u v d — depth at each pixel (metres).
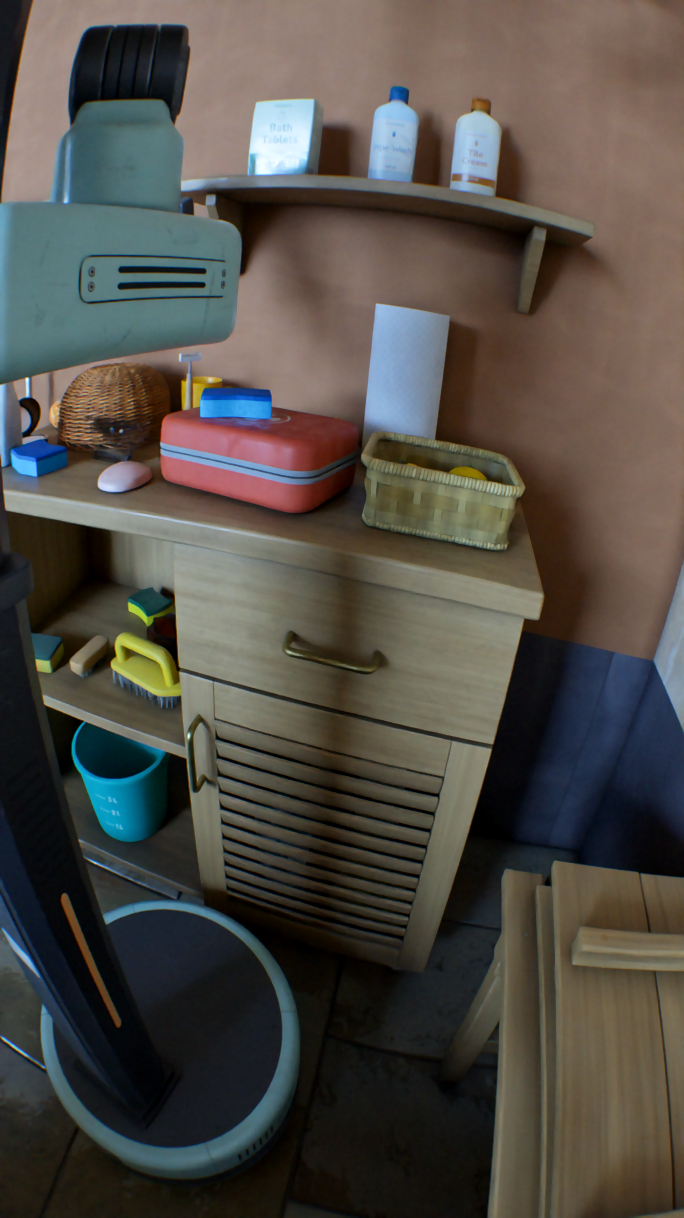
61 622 1.039
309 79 0.731
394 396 0.815
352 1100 0.756
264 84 0.743
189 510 0.648
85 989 0.387
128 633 0.892
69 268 0.210
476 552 0.646
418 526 0.657
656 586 0.983
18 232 0.175
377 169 0.701
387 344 0.791
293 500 0.646
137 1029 0.483
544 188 0.748
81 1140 0.584
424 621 0.633
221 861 0.880
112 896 1.013
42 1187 0.486
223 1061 0.621
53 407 0.926
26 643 0.291
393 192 0.670
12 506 0.667
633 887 0.604
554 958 0.572
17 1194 0.453
